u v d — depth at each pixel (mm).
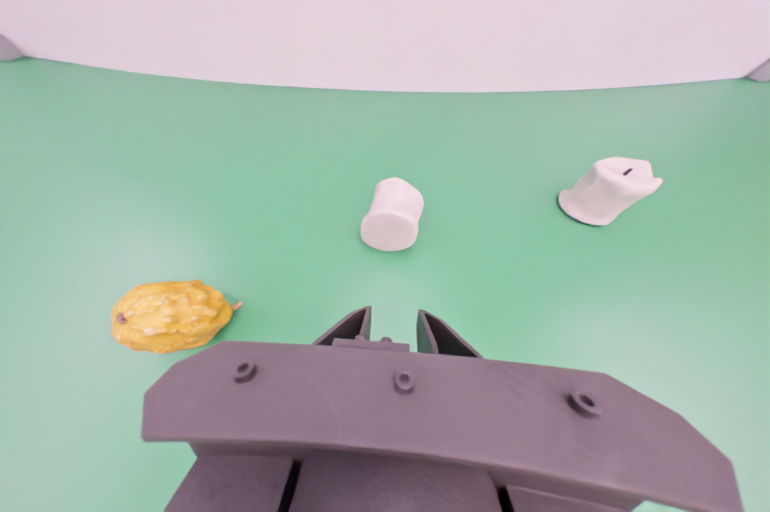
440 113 563
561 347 252
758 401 239
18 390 214
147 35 528
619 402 53
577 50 595
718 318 284
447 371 56
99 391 213
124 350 231
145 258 289
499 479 63
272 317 253
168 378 54
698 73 673
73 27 523
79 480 185
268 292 270
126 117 464
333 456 58
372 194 381
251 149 435
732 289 307
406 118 541
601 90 664
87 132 427
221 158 413
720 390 241
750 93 640
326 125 503
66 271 276
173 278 276
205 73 577
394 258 307
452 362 58
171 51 547
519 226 354
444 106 586
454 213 364
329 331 106
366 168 422
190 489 63
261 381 53
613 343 258
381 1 497
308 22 514
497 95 635
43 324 244
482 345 247
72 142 408
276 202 358
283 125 492
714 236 358
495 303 277
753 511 198
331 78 592
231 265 289
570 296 288
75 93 496
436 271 299
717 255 337
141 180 368
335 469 56
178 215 332
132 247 298
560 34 567
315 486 56
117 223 318
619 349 255
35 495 182
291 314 256
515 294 285
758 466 212
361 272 292
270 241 313
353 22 517
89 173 369
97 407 207
